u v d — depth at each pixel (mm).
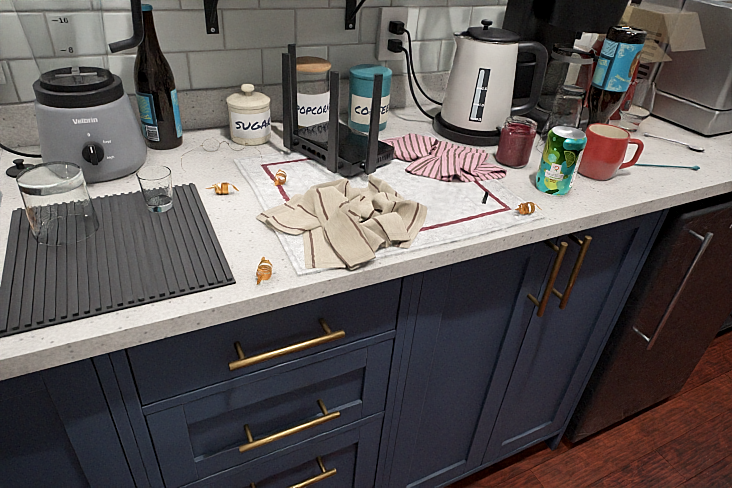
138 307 613
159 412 713
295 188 879
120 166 857
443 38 1236
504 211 861
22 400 612
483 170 979
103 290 628
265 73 1088
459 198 889
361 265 713
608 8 1033
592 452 1511
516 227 828
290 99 918
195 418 752
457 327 946
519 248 885
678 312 1296
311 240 747
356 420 952
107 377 638
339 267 706
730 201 1106
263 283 666
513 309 988
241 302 637
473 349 1014
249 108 974
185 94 1027
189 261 688
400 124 1178
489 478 1419
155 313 606
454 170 931
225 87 1068
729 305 1436
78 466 711
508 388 1159
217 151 991
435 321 891
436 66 1270
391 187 848
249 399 783
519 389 1187
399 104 1268
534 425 1366
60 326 578
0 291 614
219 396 750
